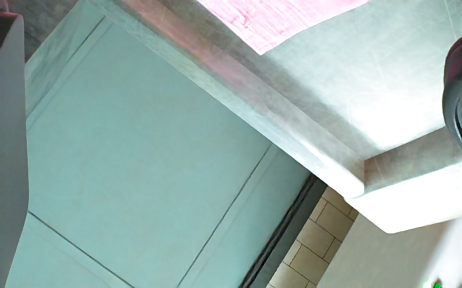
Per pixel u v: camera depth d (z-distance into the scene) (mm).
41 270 1875
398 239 1617
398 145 480
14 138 72
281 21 435
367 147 507
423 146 450
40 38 935
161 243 1994
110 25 2080
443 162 427
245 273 2050
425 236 1504
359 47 415
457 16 344
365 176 521
